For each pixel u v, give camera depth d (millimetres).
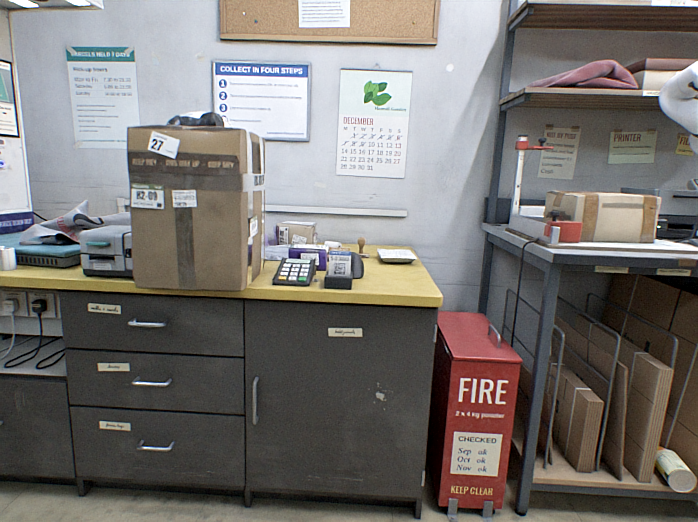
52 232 1383
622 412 1330
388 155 1908
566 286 1990
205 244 1107
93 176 1990
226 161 1068
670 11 1525
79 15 1856
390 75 1843
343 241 1996
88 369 1305
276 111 1890
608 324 1899
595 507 1452
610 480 1376
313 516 1371
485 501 1379
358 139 1901
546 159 1882
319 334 1249
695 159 1856
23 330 1535
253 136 1179
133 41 1866
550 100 1625
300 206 1967
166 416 1325
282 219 1989
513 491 1512
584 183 1896
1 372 1343
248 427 1318
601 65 1475
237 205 1092
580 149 1869
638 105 1663
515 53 1806
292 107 1883
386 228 1975
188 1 1825
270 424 1313
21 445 1369
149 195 1084
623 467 1441
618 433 1360
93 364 1301
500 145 1814
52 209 2030
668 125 1834
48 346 1543
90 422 1341
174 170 1071
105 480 1400
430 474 1583
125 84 1902
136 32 1859
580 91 1481
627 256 1190
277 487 1355
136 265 1129
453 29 1799
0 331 1540
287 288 1196
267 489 1379
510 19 1674
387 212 1945
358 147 1907
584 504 1464
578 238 1300
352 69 1841
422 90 1852
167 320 1258
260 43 1844
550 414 1388
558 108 1841
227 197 1085
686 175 1870
